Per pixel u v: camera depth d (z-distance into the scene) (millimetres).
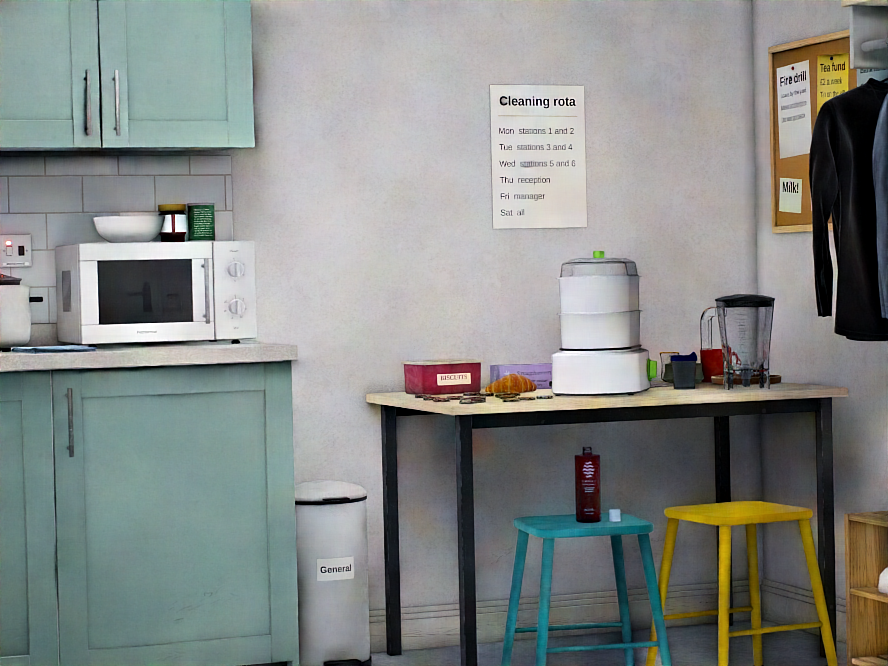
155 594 5294
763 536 6532
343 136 6047
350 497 5749
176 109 5558
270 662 5392
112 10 5488
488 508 6219
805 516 5371
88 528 5233
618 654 5971
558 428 6293
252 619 5382
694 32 6429
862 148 5281
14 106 5412
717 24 6456
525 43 6238
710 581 6477
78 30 5458
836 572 6131
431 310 6148
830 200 5214
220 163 5916
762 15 6438
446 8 6150
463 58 6171
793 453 6343
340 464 6059
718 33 6458
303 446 6020
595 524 5187
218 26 5594
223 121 5595
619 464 6364
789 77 6277
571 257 6299
